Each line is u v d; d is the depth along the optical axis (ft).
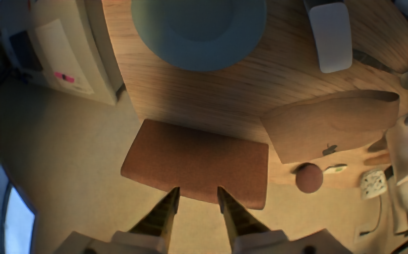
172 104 0.681
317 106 0.484
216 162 0.680
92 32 0.989
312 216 1.089
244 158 0.697
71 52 1.062
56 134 1.356
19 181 0.854
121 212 1.040
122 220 1.000
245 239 0.203
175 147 0.714
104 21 1.071
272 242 0.185
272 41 0.367
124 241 0.180
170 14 0.350
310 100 0.475
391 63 0.234
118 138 1.449
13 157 0.985
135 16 0.326
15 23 0.663
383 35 0.196
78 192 1.052
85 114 1.575
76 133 1.412
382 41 0.211
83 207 0.982
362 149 0.614
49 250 0.559
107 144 1.394
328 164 0.824
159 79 0.576
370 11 0.175
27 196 0.805
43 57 1.169
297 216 1.104
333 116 0.470
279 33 0.343
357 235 0.826
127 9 0.359
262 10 0.265
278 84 0.473
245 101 0.571
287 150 0.650
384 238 0.620
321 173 0.744
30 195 0.832
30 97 1.642
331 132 0.541
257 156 0.706
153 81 0.591
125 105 1.704
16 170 0.911
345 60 0.293
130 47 0.475
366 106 0.347
